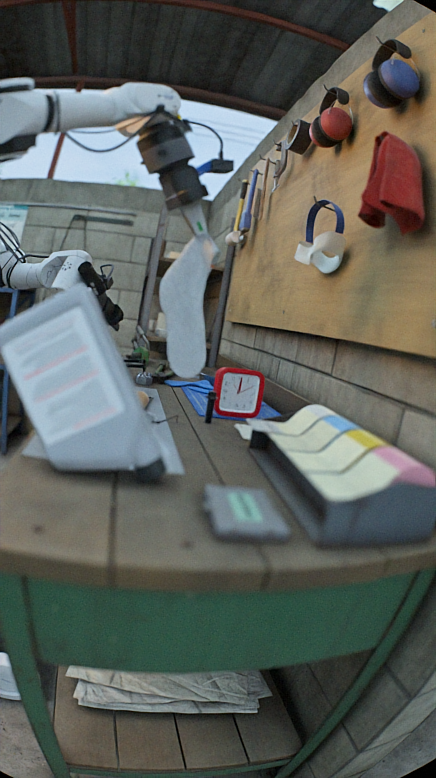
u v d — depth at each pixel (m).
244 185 1.600
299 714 0.674
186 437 0.748
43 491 0.429
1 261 0.926
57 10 1.684
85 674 0.655
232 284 1.772
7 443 2.654
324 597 0.406
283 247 1.184
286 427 0.691
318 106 0.952
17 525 0.344
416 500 0.409
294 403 1.020
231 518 0.422
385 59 0.538
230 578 0.350
